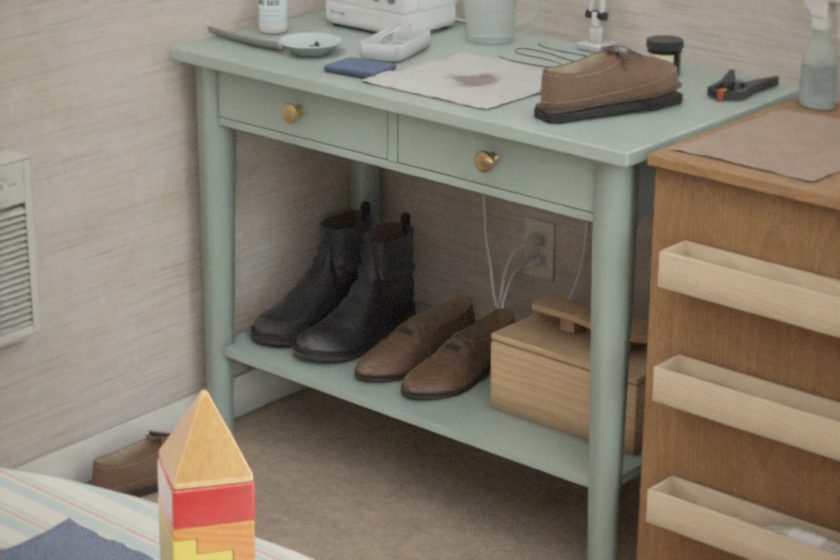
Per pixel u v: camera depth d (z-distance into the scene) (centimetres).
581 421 331.0
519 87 324.4
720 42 337.1
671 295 298.1
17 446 347.5
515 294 382.4
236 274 379.8
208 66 345.3
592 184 301.7
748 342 291.2
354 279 379.0
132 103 349.4
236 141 371.4
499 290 384.9
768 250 284.6
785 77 330.6
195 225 368.3
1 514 157.6
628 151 292.1
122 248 355.7
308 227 392.4
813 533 289.1
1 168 322.6
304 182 388.4
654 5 343.9
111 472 351.0
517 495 357.0
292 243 389.9
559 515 349.8
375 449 374.7
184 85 357.9
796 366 286.8
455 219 387.5
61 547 151.7
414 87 324.4
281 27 358.9
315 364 361.3
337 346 361.0
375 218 392.9
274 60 341.5
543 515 349.8
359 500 354.9
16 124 330.8
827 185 277.5
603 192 300.0
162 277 364.9
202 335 376.6
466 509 351.8
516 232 378.1
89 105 342.0
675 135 300.4
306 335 360.9
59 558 150.1
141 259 359.8
